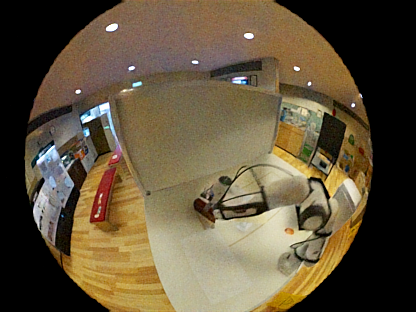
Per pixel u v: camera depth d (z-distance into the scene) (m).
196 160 1.055
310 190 0.219
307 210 0.188
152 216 0.795
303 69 1.114
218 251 0.548
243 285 0.298
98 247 0.863
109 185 1.635
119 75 2.069
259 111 1.066
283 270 0.282
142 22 0.369
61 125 1.339
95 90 2.243
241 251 0.522
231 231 0.667
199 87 0.724
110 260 0.761
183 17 0.457
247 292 0.239
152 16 0.314
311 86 1.943
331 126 1.201
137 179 0.852
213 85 0.747
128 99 0.571
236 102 0.906
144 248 1.116
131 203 1.819
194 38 1.068
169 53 1.629
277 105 1.141
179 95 0.705
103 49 0.526
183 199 0.953
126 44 0.737
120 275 0.603
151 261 0.957
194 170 1.106
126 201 1.849
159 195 0.994
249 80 2.298
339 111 1.268
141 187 0.906
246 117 1.037
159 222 0.751
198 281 0.368
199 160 1.069
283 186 0.284
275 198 0.296
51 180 0.750
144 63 1.880
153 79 3.332
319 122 2.608
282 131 3.092
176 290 0.301
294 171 1.116
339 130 0.952
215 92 0.789
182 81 0.624
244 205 0.360
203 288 0.321
